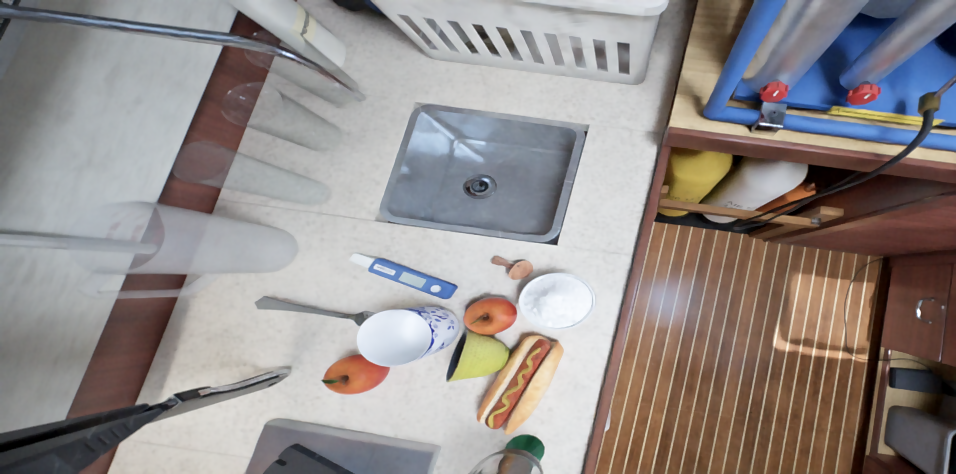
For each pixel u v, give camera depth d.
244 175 0.446
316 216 0.439
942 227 0.764
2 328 0.302
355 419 0.409
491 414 0.364
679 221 1.343
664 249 1.341
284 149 0.450
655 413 1.265
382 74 0.464
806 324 1.306
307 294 0.427
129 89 0.341
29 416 0.328
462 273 0.430
